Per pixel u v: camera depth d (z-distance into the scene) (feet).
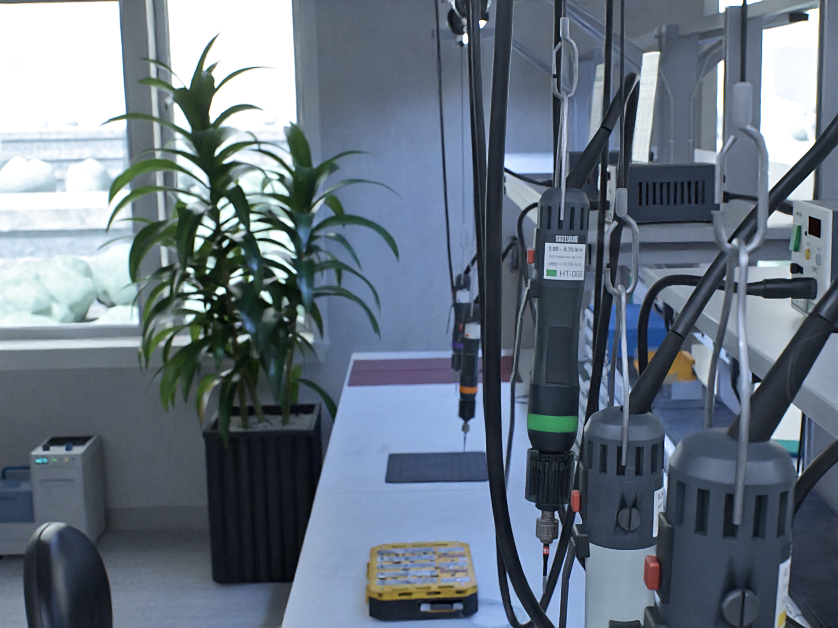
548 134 16.802
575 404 2.531
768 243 6.131
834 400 2.307
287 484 15.295
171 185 17.437
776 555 1.182
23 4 16.805
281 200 14.918
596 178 7.925
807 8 10.450
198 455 17.543
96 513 16.973
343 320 17.223
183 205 15.872
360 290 17.152
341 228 17.001
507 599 3.714
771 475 1.164
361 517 9.866
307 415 16.339
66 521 16.430
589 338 10.688
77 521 16.431
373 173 16.875
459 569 8.178
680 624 1.208
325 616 7.967
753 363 2.816
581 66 15.598
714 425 7.451
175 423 17.460
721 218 1.169
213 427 15.597
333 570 8.754
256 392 17.391
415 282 17.139
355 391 14.221
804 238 3.094
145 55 16.724
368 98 16.700
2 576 16.032
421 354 16.234
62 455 16.273
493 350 2.002
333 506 10.153
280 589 15.381
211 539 15.473
